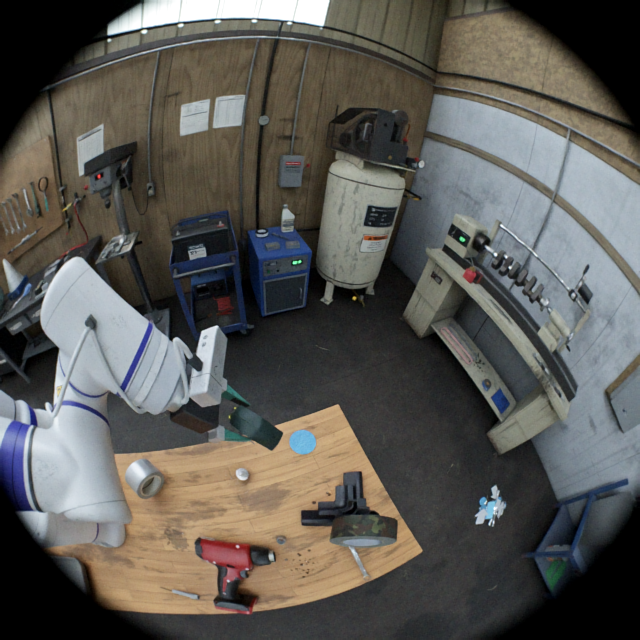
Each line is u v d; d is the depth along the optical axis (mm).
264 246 1674
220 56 614
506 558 502
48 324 91
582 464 619
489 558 575
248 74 863
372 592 560
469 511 970
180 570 195
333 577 285
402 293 2501
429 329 1991
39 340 930
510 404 1389
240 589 209
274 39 627
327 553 345
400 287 2573
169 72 523
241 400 337
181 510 351
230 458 498
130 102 534
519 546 541
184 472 434
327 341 1915
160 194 1297
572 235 820
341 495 434
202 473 448
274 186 1729
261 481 471
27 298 533
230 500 416
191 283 1878
